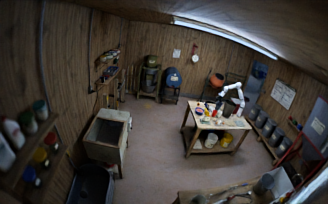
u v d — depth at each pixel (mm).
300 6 182
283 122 2527
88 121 1908
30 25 462
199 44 4086
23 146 420
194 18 1580
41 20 532
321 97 1020
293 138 2025
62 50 987
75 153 1422
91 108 2008
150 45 4069
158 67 4420
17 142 374
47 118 703
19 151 376
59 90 1060
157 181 1918
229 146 2593
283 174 1142
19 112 506
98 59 2001
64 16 833
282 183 1074
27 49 513
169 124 3378
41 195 433
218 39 3994
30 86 622
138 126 3117
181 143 2830
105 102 2230
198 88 4823
